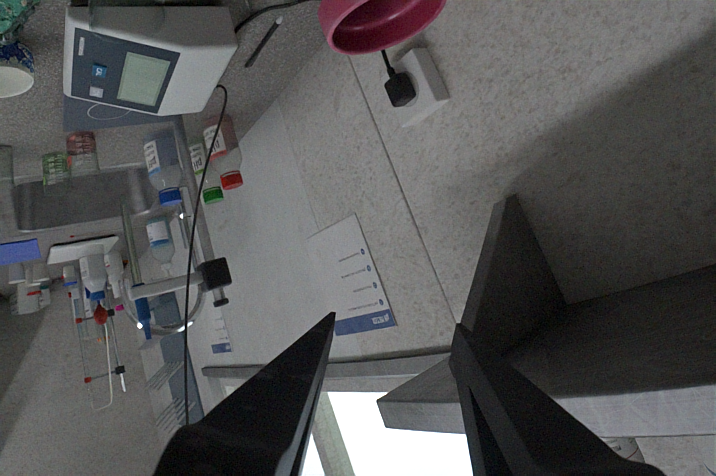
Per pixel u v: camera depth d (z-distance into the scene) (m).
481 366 0.108
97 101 0.620
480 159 0.601
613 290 0.445
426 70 0.655
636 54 0.446
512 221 0.523
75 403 1.987
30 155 0.785
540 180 0.528
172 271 1.775
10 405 1.850
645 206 0.428
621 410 0.236
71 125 0.701
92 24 0.497
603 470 0.068
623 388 0.239
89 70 0.560
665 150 0.417
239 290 1.226
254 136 1.137
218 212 1.339
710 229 0.377
